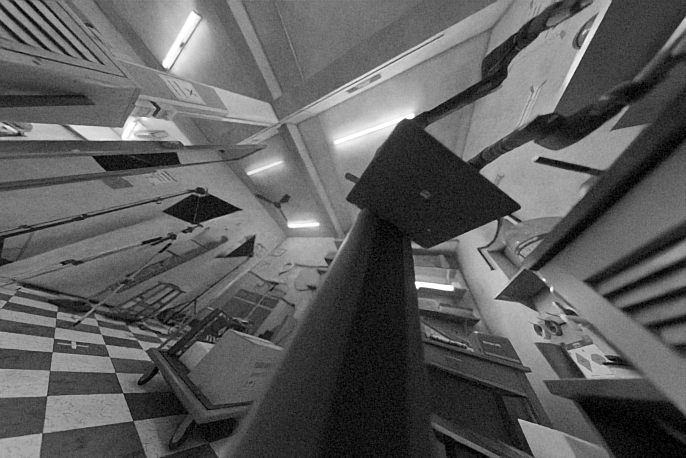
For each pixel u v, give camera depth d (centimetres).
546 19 34.9
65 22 42.7
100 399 58.0
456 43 121.1
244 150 92.8
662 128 16.8
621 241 21.2
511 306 105.8
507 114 101.3
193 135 257.4
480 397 105.1
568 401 70.3
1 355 58.9
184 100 100.6
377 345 20.4
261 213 378.0
